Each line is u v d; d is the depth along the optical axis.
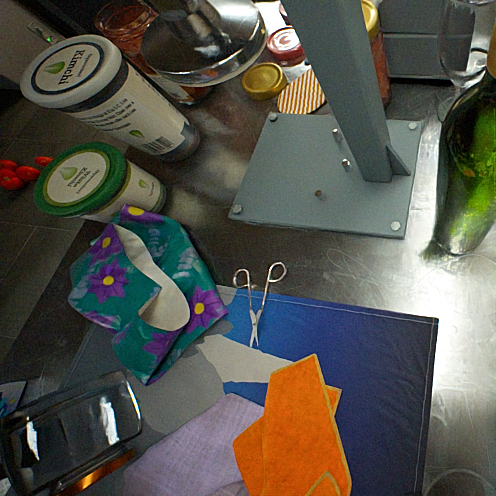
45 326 0.346
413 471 0.268
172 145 0.394
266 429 0.265
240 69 0.202
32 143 1.648
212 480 0.271
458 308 0.319
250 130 0.434
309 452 0.273
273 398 0.277
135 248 0.359
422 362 0.301
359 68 0.198
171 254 0.343
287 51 0.472
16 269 1.360
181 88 0.428
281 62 0.483
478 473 0.265
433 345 0.306
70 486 0.233
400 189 0.365
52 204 0.317
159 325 0.330
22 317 1.270
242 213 0.369
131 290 0.326
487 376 0.293
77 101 0.290
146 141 0.369
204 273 0.340
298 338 0.319
